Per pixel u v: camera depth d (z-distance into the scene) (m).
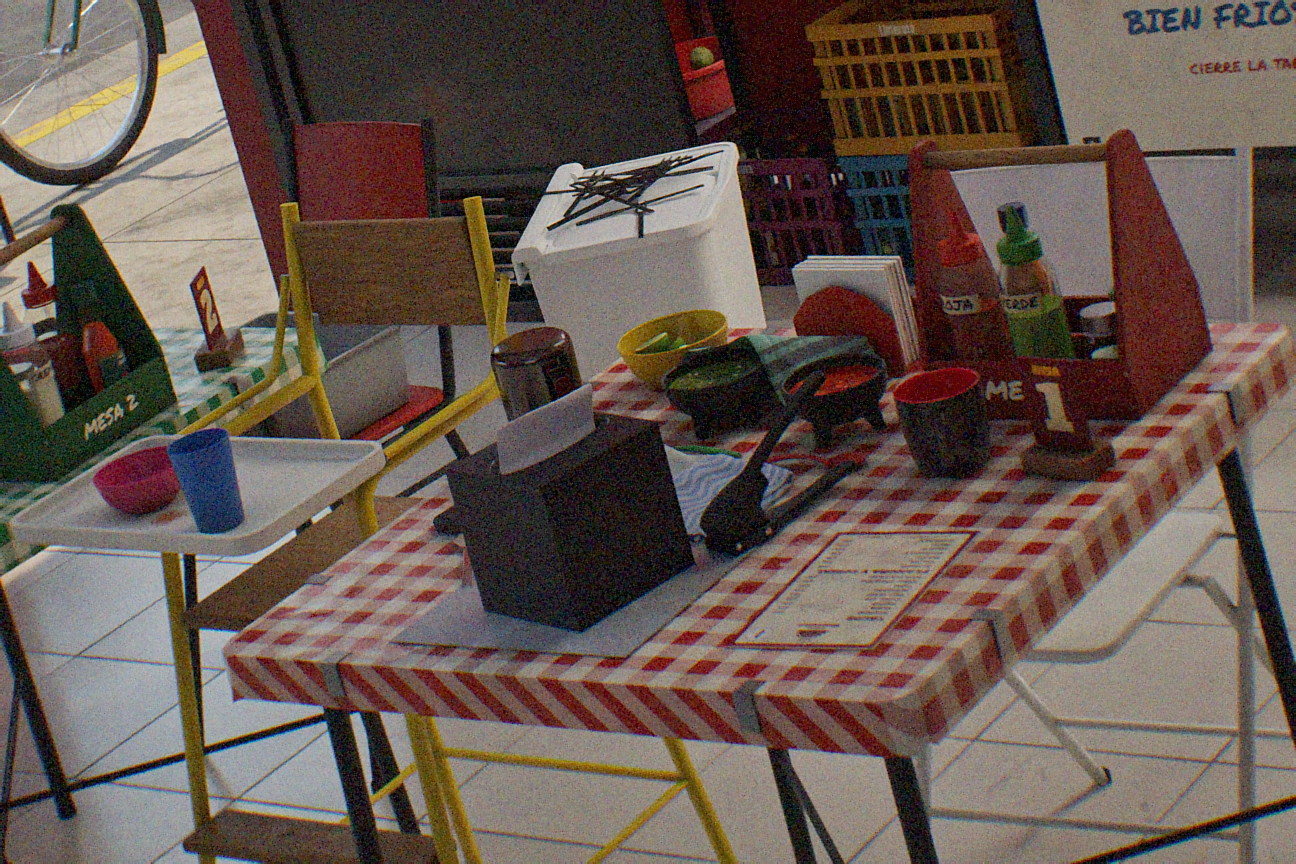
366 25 6.516
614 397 3.688
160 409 4.066
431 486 5.772
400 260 3.900
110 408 3.997
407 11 6.437
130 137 8.685
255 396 4.125
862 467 3.301
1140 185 3.255
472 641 3.136
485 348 6.424
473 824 4.481
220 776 4.844
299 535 4.003
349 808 3.329
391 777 4.349
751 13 6.588
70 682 5.343
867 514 3.183
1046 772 4.199
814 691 2.844
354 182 4.941
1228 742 4.152
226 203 8.010
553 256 4.898
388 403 4.753
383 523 3.968
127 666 5.345
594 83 6.211
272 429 4.233
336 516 4.032
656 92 6.127
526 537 3.099
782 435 3.442
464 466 3.159
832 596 3.018
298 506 3.514
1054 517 3.061
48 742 4.811
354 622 3.261
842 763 4.368
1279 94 5.382
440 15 6.388
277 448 3.736
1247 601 3.619
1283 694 3.442
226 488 3.533
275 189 6.829
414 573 3.343
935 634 2.889
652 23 6.053
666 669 2.965
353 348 4.692
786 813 3.925
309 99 6.684
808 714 2.840
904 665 2.846
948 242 3.329
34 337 3.939
